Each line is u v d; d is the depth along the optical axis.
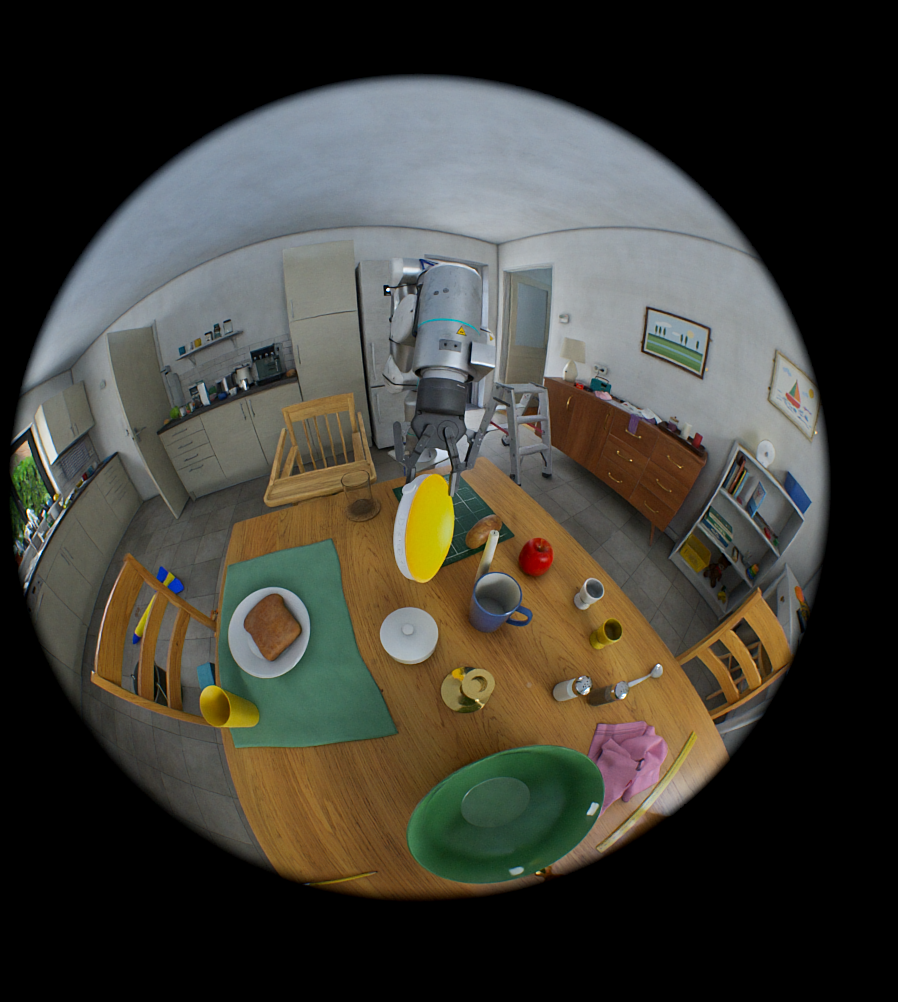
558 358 2.022
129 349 0.720
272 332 1.805
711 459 0.800
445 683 0.297
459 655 0.339
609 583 0.404
